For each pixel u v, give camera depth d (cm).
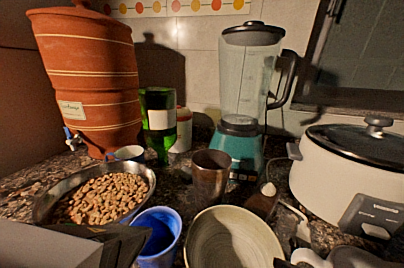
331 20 51.0
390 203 26.2
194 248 26.6
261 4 49.5
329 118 57.7
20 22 46.8
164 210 27.3
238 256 27.5
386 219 26.9
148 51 64.8
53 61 38.8
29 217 33.7
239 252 28.1
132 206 29.3
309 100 60.9
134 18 60.9
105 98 44.3
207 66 61.2
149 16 59.1
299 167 38.5
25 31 48.2
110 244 6.0
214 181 27.6
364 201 27.1
